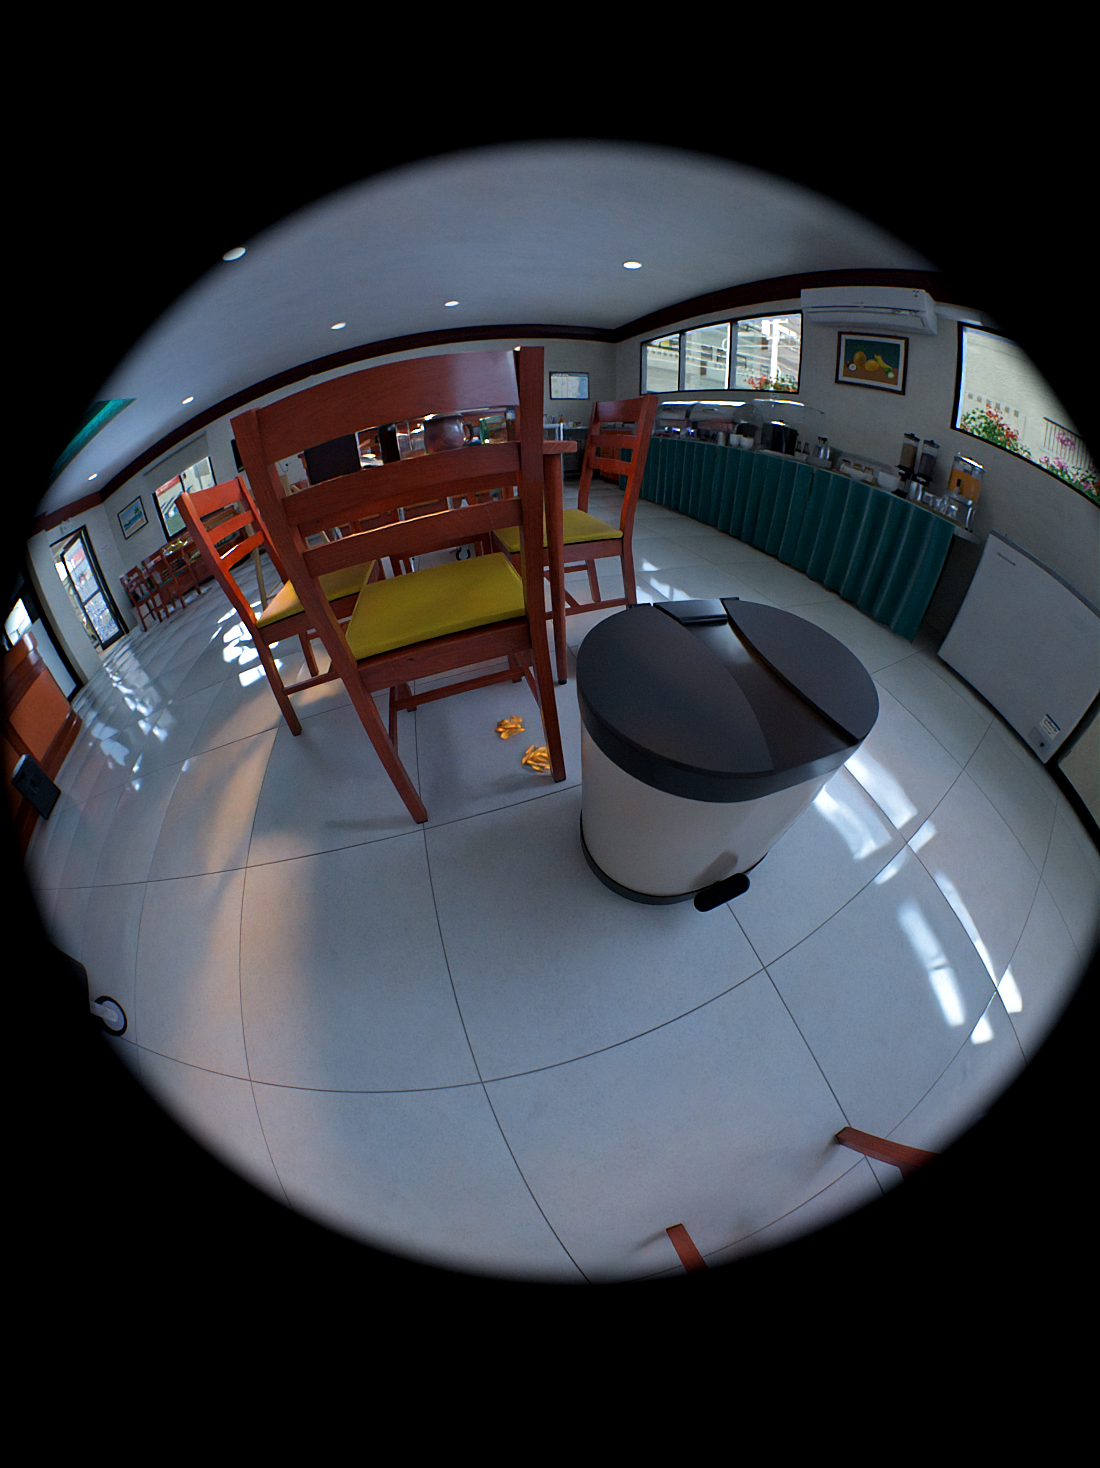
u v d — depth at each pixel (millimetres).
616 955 600
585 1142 314
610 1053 453
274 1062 325
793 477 1790
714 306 1922
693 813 401
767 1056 404
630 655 473
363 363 2767
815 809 809
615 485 4417
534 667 731
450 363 277
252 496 1244
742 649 501
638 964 583
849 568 1648
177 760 926
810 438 2015
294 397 225
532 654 714
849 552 1635
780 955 558
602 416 1022
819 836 750
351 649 590
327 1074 349
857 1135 179
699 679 435
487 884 714
